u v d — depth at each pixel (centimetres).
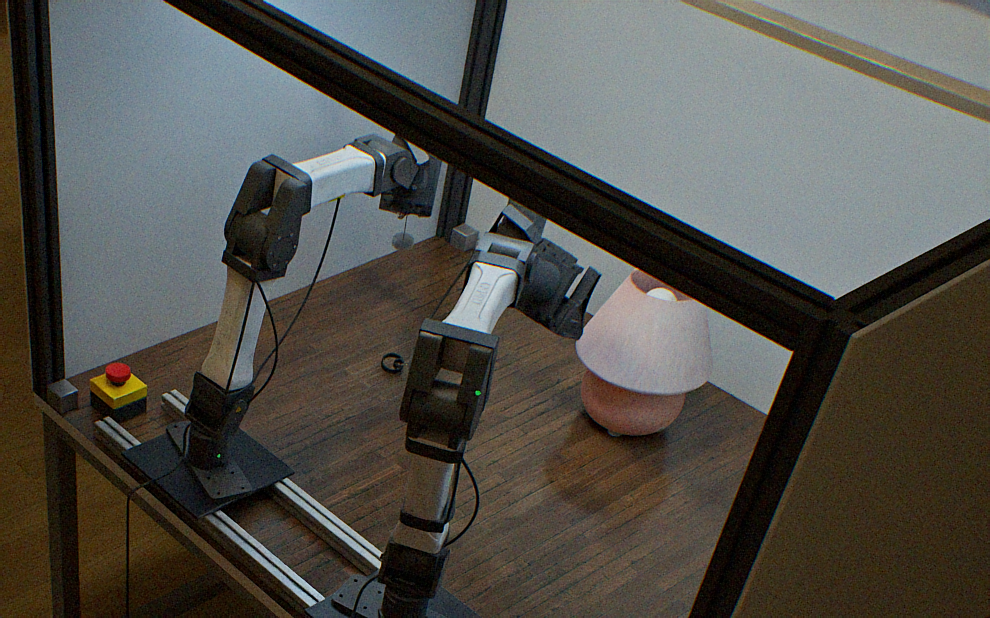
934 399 138.1
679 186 243.3
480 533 218.7
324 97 244.3
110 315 239.4
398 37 248.2
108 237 229.3
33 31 194.5
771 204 231.6
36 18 194.8
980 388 145.6
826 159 221.6
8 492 348.1
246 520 216.8
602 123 250.4
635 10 236.9
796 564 140.0
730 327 246.7
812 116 220.7
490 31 257.4
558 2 247.8
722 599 137.8
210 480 216.1
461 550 215.3
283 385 244.4
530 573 212.6
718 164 236.0
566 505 225.4
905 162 212.7
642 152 246.4
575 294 195.5
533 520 222.0
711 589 138.4
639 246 129.6
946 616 196.3
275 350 205.3
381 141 209.9
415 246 283.7
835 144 219.6
